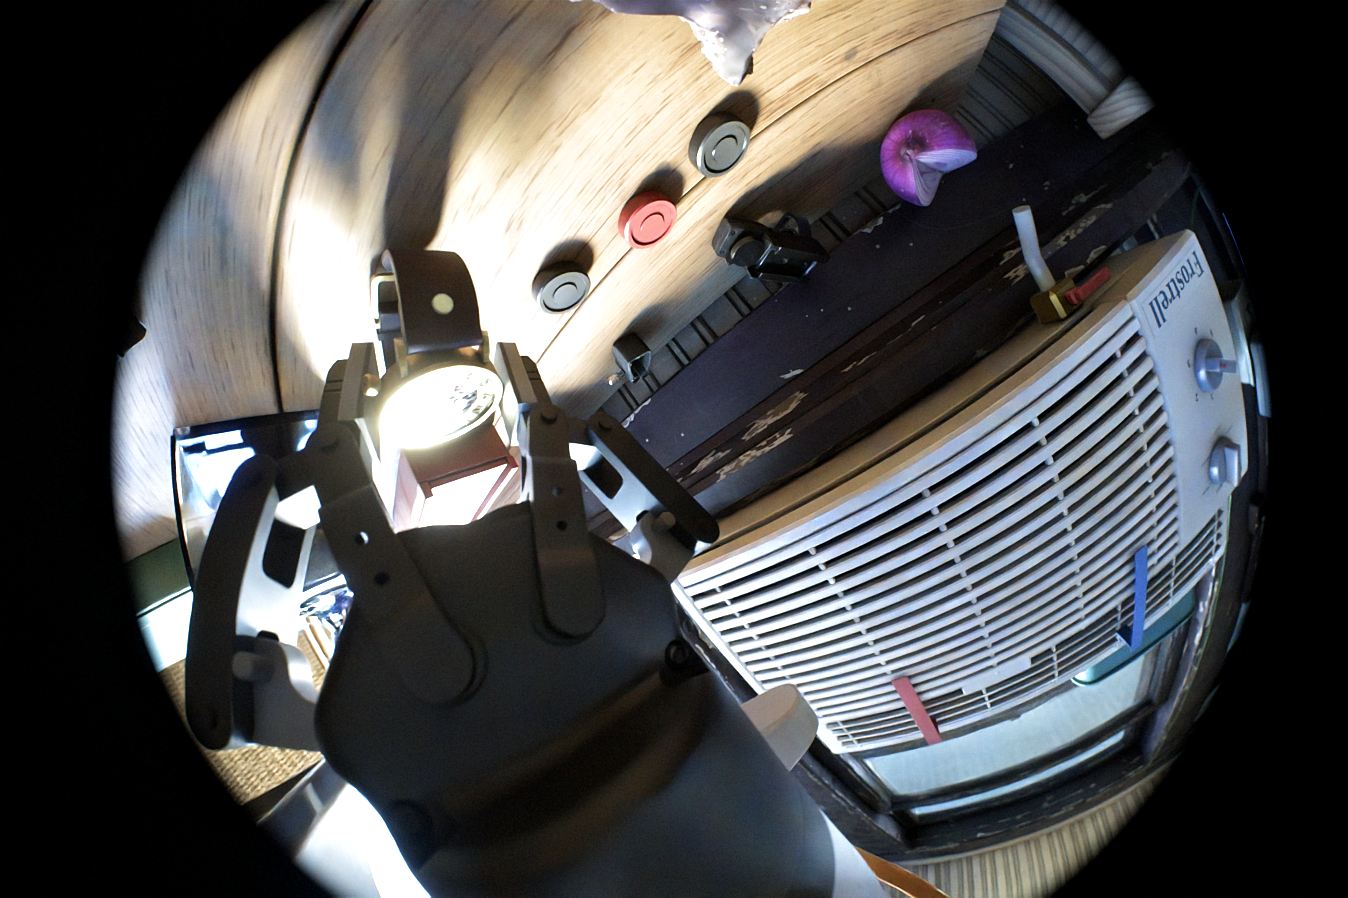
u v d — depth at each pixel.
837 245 0.208
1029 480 0.103
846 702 0.172
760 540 0.169
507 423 0.094
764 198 0.156
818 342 0.232
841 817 0.386
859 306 0.212
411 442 0.076
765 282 0.254
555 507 0.062
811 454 0.216
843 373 0.211
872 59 0.069
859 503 0.141
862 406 0.195
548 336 0.166
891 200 0.190
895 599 0.142
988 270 0.149
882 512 0.137
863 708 0.166
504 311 0.125
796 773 0.389
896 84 0.085
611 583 0.063
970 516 0.120
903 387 0.180
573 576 0.052
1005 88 0.095
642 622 0.061
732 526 0.227
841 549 0.149
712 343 0.269
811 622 0.168
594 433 0.090
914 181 0.129
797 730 0.073
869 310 0.210
